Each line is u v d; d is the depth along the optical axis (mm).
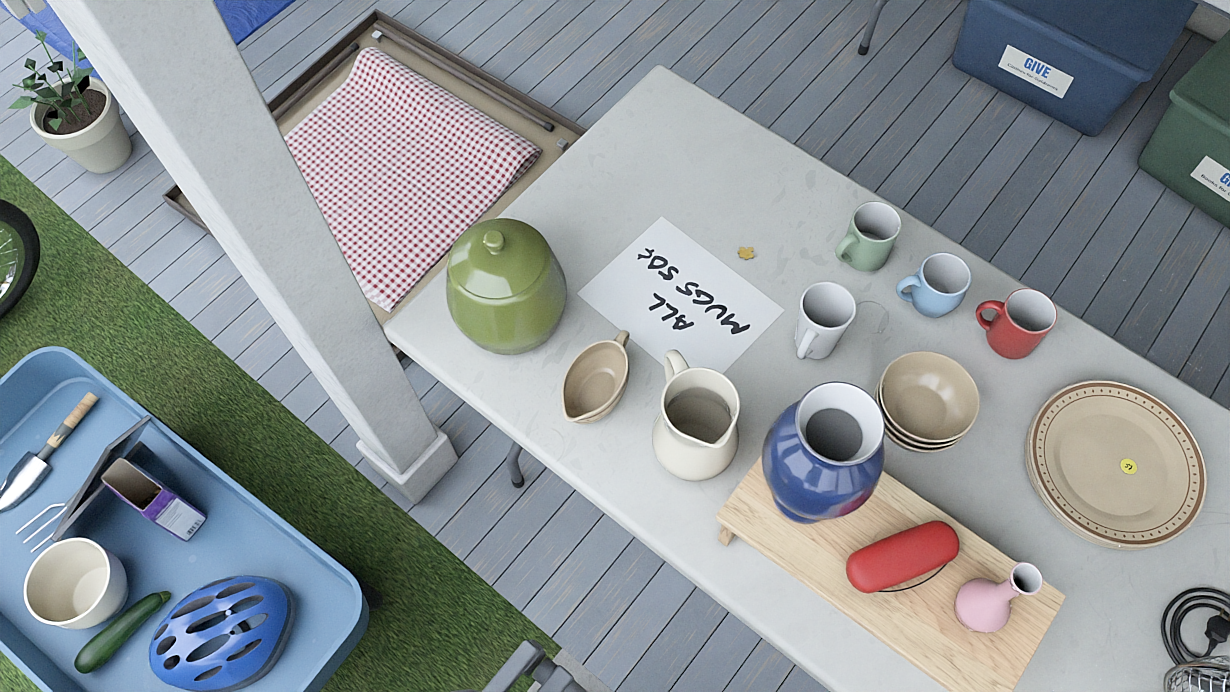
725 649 2050
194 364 2379
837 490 1116
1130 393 1469
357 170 2629
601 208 1689
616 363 1523
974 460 1466
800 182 1711
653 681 2022
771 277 1620
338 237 2525
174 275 2500
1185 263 2484
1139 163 2621
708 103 1797
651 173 1723
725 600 1377
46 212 2599
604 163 1735
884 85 2772
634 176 1721
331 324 1512
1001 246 2527
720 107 1792
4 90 2807
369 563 2144
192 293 2474
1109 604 1362
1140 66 2407
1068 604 1363
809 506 1143
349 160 2645
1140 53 2427
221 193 1151
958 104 2737
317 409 2320
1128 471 1423
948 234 2532
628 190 1706
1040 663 1326
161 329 2426
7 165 2677
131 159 2680
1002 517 1424
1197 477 1405
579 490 1473
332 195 2590
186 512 1807
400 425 1925
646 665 2037
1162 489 1411
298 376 2361
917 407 1453
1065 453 1439
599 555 2148
